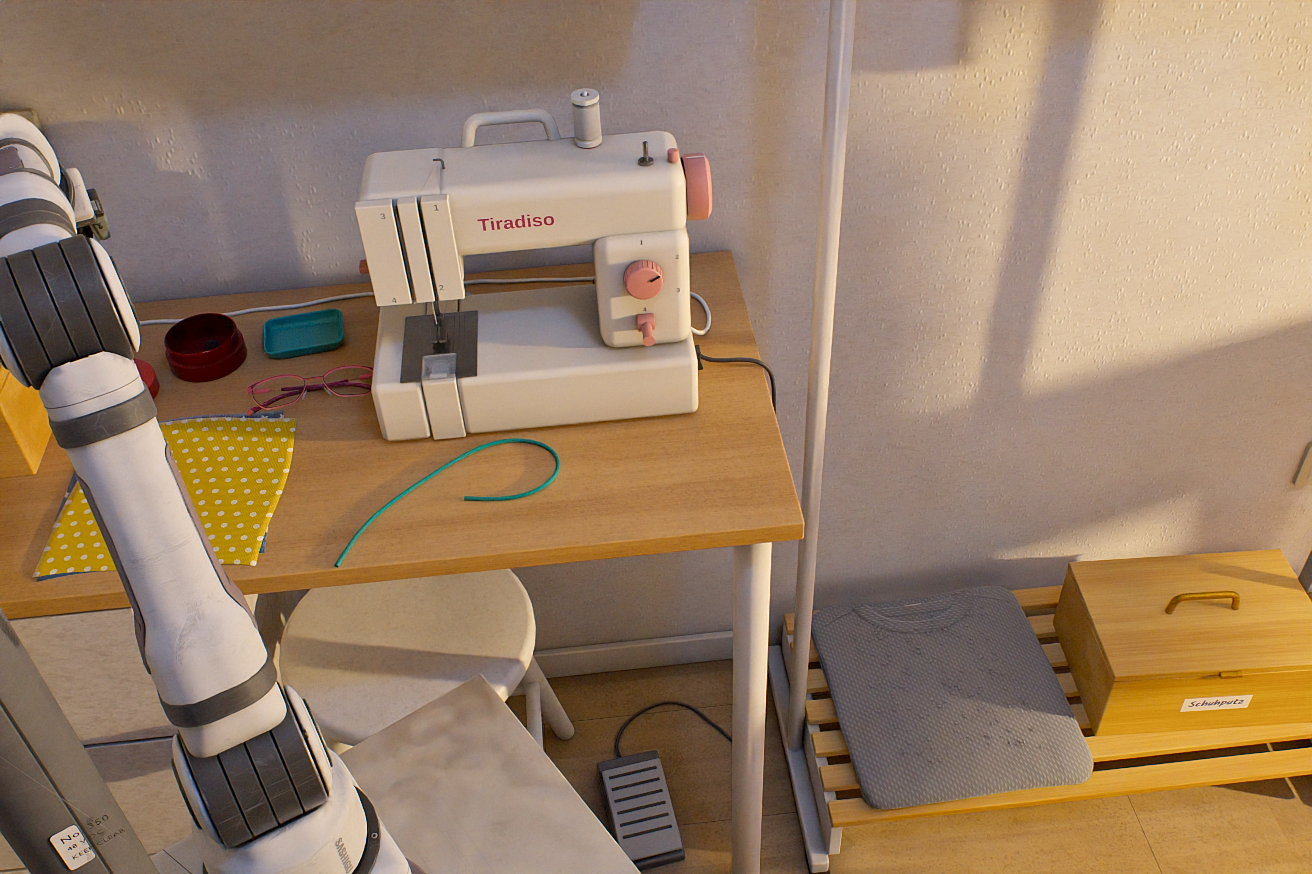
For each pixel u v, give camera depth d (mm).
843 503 1741
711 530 1102
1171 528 1848
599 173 1075
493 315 1231
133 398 667
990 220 1450
